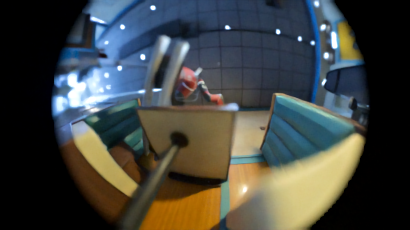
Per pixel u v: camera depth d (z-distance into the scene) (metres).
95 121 0.297
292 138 0.363
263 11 1.371
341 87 0.312
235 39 1.796
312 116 0.245
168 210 0.289
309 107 0.275
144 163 0.655
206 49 1.965
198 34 1.839
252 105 2.305
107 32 1.787
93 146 0.133
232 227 0.109
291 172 0.071
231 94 2.278
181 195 0.420
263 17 1.446
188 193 0.442
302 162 0.247
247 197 0.092
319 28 0.880
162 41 0.301
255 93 2.186
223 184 0.513
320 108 0.234
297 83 1.888
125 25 1.738
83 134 0.107
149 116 0.407
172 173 0.573
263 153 0.705
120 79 2.544
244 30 1.678
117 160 0.292
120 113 0.536
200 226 0.212
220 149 0.419
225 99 2.342
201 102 2.450
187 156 0.474
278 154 0.468
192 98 2.441
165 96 0.386
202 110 0.348
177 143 0.364
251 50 1.837
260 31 1.603
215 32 1.788
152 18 1.692
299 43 1.476
